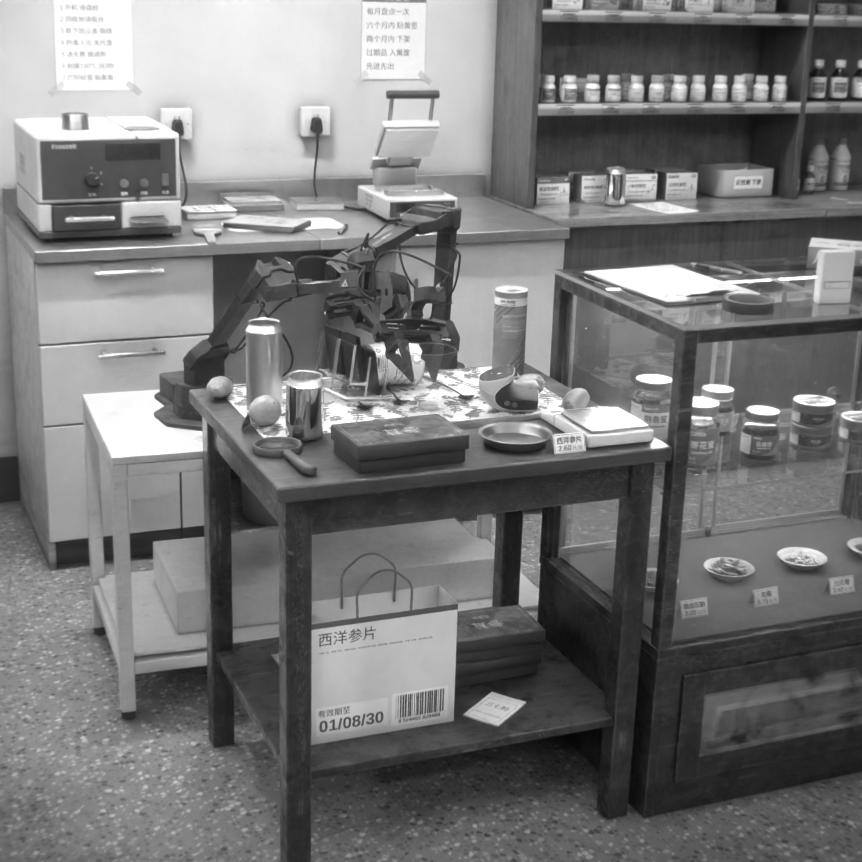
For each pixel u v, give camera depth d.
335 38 4.419
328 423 2.743
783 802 2.975
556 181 4.599
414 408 2.848
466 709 2.855
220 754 3.095
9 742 3.114
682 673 2.836
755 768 2.979
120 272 3.754
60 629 3.638
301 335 4.637
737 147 5.024
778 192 4.921
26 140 3.837
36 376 3.872
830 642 2.955
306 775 2.611
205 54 4.291
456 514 2.581
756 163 5.020
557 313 3.052
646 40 4.782
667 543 2.731
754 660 2.894
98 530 3.532
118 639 3.165
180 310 3.886
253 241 3.890
